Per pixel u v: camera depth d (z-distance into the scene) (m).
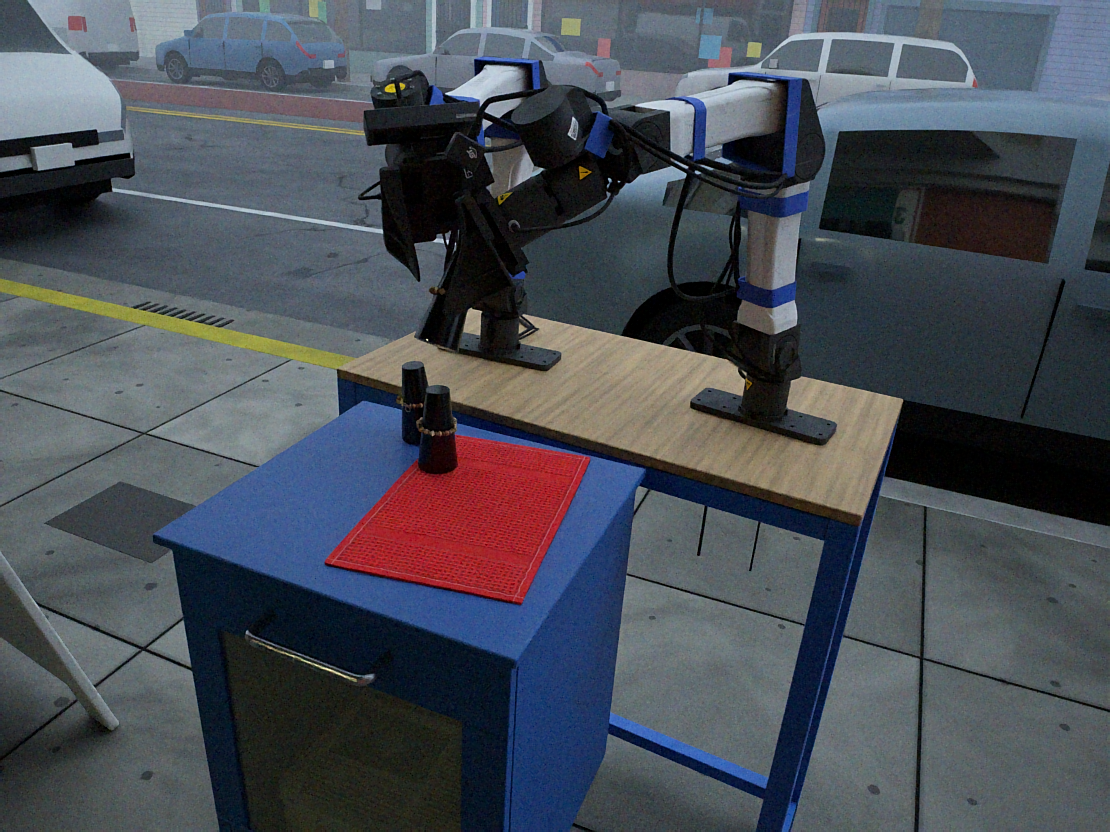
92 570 2.403
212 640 0.922
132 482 2.854
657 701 2.054
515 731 0.807
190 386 3.589
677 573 2.542
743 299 1.119
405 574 0.828
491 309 1.325
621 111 0.878
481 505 0.952
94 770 1.776
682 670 2.158
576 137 0.812
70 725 1.883
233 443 3.145
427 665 0.797
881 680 2.157
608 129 0.825
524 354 1.366
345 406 1.321
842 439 1.162
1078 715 2.069
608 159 0.852
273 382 3.671
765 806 1.201
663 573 2.539
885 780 1.863
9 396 3.410
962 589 2.535
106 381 3.592
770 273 1.071
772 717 2.023
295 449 1.056
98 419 3.274
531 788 0.908
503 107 1.167
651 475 1.099
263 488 0.967
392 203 0.907
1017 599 2.501
